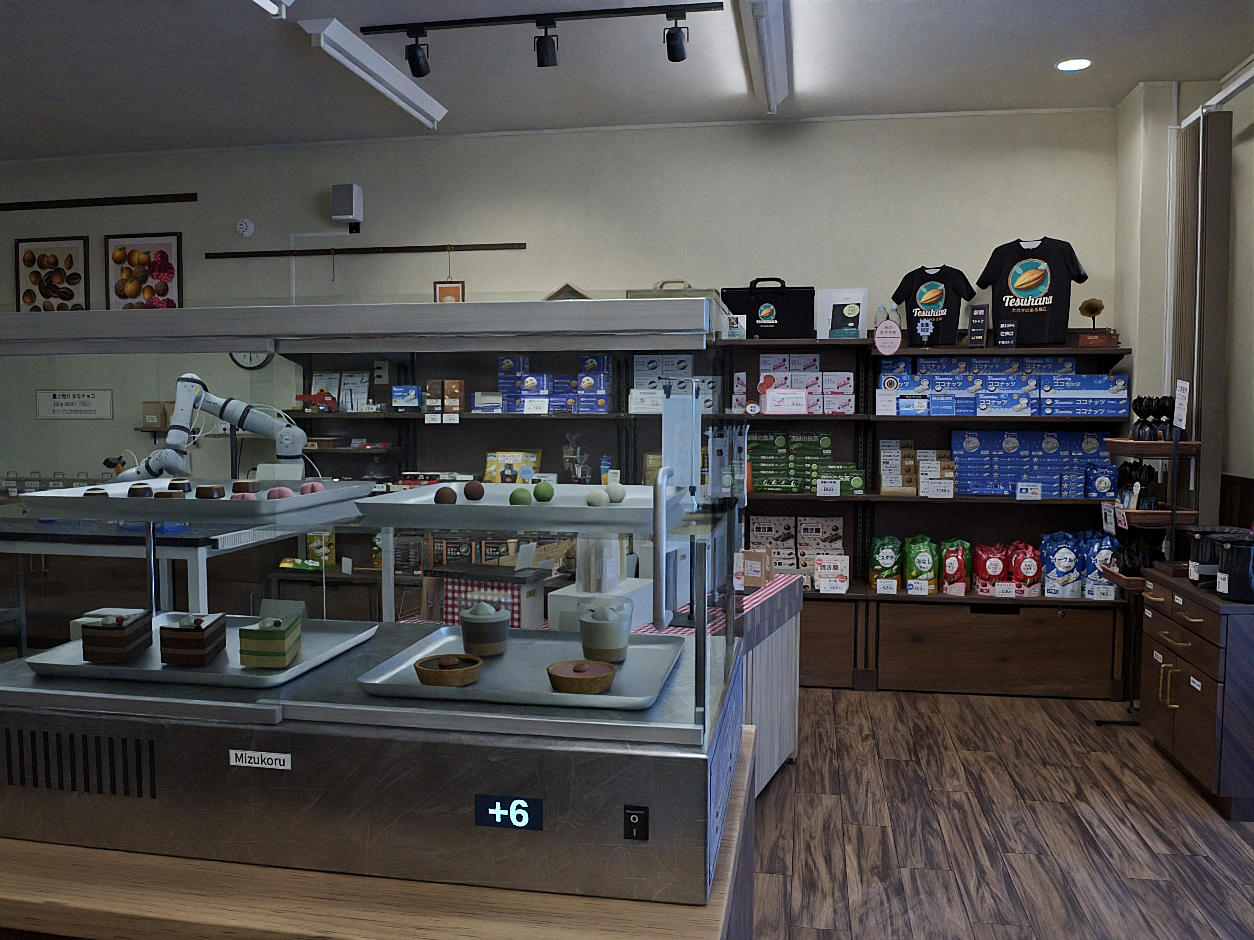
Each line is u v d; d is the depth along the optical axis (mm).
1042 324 4656
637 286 5180
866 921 2568
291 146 5447
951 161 4877
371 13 3649
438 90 4555
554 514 939
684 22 3742
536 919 811
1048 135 4793
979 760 3754
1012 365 4685
